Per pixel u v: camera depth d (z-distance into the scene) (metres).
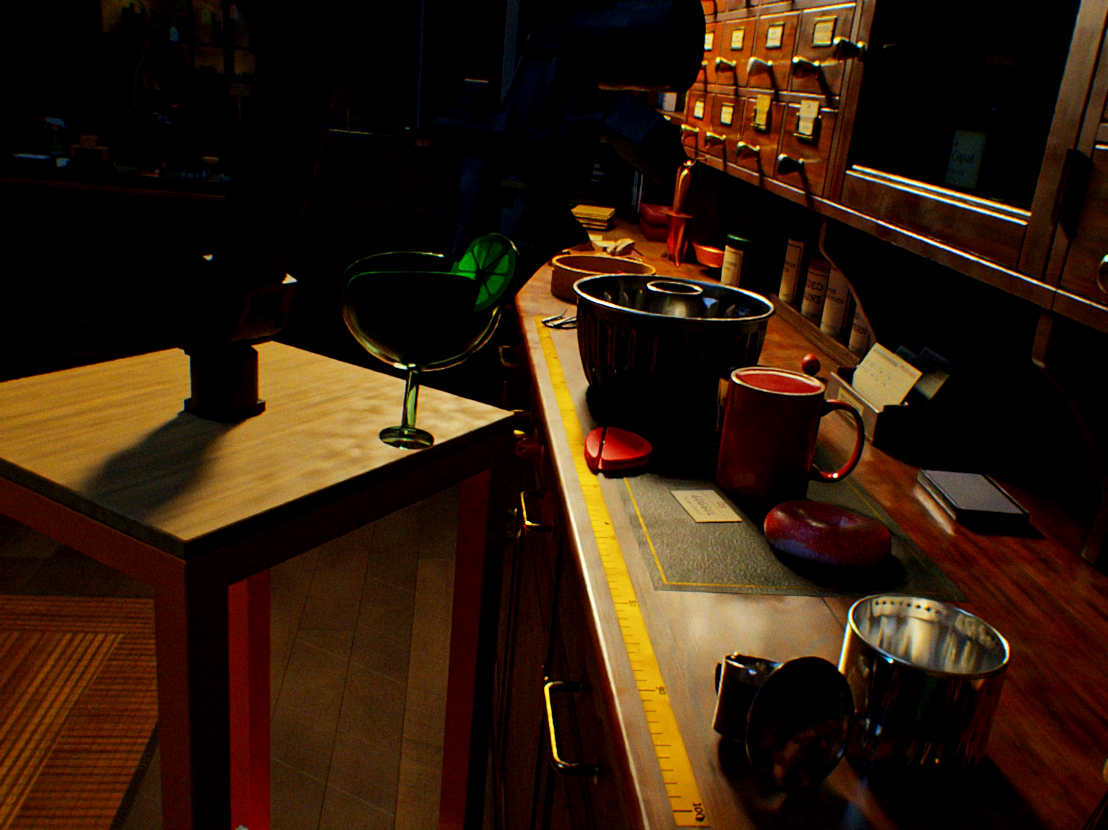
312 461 0.878
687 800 0.499
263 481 0.829
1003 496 0.906
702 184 1.954
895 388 1.061
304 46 0.787
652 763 0.524
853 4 1.130
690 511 0.834
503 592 1.872
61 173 3.117
